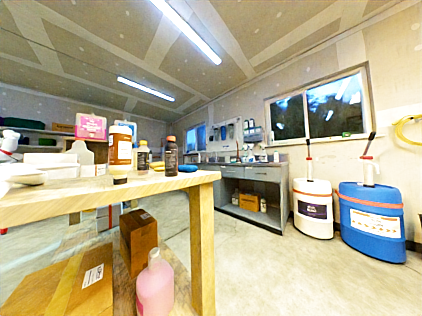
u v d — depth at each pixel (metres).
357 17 1.144
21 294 0.368
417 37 0.960
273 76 1.863
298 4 1.051
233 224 1.535
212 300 0.500
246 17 1.160
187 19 1.169
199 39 1.342
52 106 2.363
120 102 2.843
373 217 0.912
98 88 2.249
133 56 1.581
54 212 0.182
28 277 0.426
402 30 1.013
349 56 1.257
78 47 1.406
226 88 2.417
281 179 1.244
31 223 1.562
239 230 1.398
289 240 1.185
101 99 2.661
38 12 1.043
